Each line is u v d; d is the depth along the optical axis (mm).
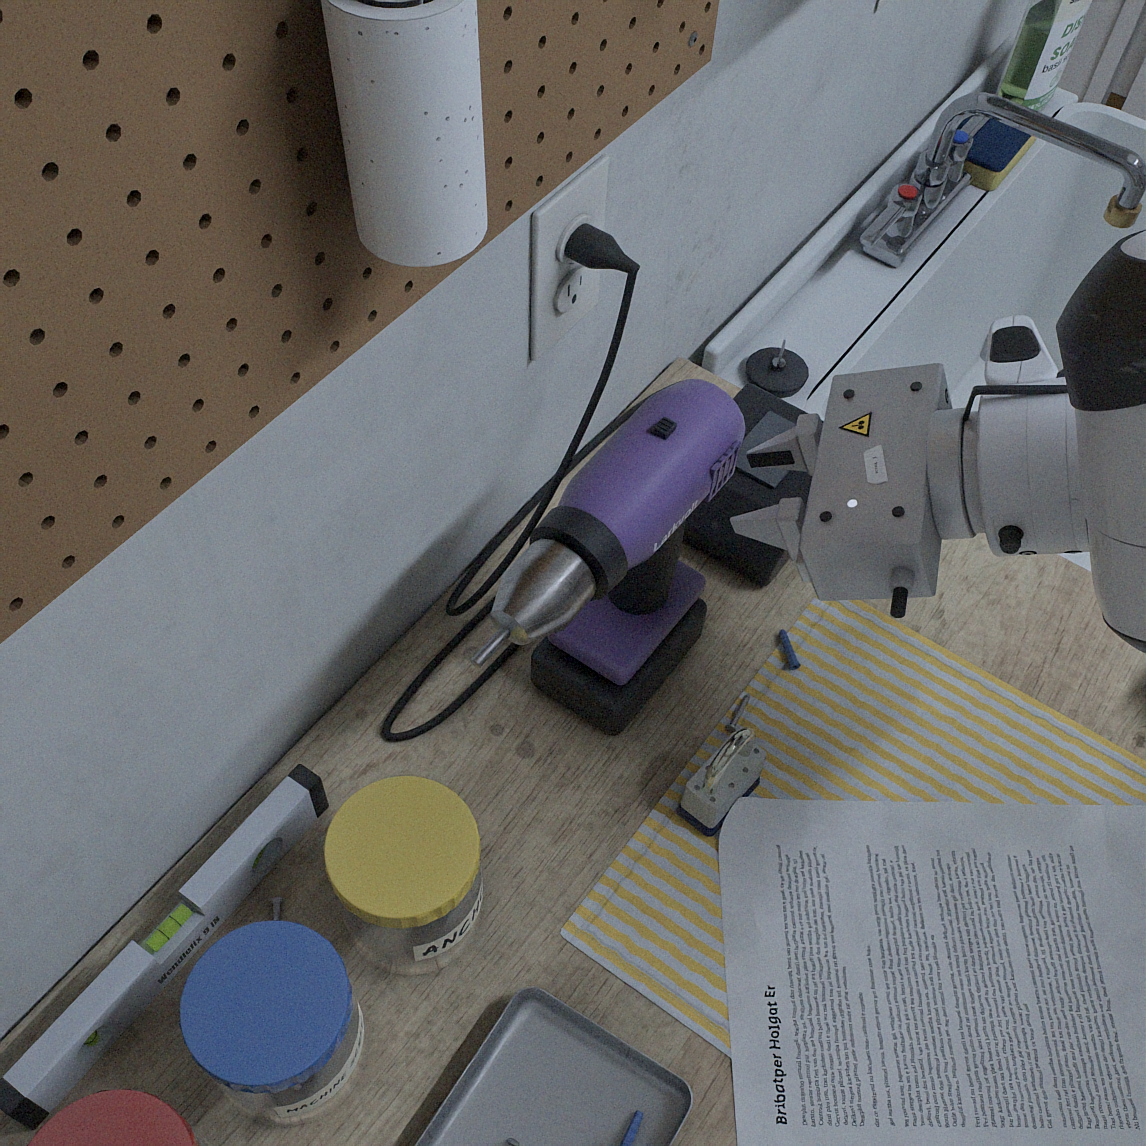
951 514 612
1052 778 785
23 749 560
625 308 730
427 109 430
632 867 739
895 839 756
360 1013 642
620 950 710
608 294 827
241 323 494
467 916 665
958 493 605
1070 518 580
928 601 860
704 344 1039
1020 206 1281
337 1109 656
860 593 628
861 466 633
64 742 583
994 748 795
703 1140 655
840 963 711
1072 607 862
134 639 586
